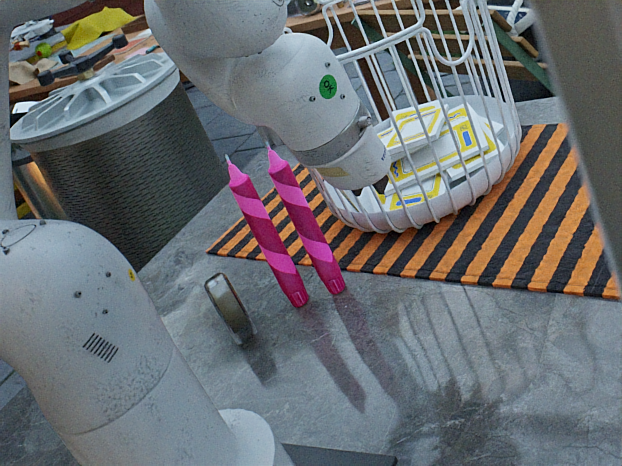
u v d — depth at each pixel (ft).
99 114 3.953
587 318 1.972
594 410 1.670
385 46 2.316
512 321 2.056
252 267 2.785
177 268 2.955
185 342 2.434
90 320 1.129
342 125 1.914
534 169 2.803
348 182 2.042
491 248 2.405
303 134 1.868
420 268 2.422
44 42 10.024
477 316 2.124
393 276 2.448
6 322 1.078
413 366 2.003
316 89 1.836
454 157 2.759
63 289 1.106
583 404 1.697
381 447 1.756
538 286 2.147
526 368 1.867
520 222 2.495
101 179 4.061
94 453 1.161
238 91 1.881
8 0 1.220
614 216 0.406
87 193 4.125
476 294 2.222
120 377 1.165
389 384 1.963
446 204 2.561
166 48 1.766
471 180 2.589
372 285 2.435
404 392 1.917
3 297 1.082
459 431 1.734
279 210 3.147
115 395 1.157
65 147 3.976
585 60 0.372
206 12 1.602
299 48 1.839
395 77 11.213
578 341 1.901
